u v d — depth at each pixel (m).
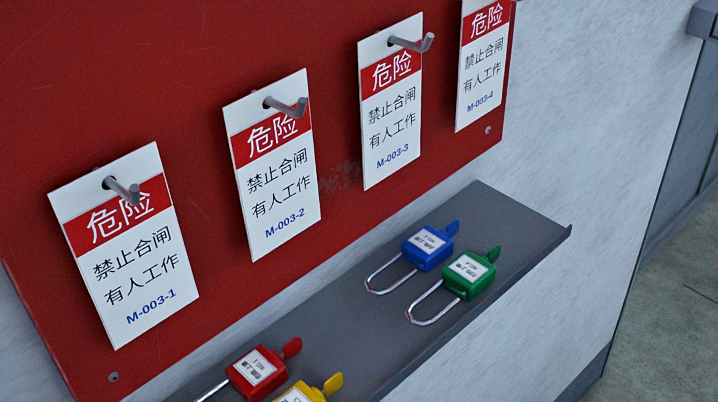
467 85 0.634
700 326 1.869
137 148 0.432
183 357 0.555
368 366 0.604
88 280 0.431
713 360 1.782
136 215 0.434
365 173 0.585
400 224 0.727
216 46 0.439
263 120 0.474
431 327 0.635
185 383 0.597
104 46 0.385
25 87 0.364
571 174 0.996
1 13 0.338
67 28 0.365
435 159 0.686
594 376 1.706
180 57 0.424
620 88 0.980
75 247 0.412
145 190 0.430
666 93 1.129
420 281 0.679
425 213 0.753
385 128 0.576
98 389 0.504
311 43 0.496
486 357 1.094
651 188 1.313
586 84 0.893
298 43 0.488
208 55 0.438
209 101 0.456
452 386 1.048
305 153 0.520
